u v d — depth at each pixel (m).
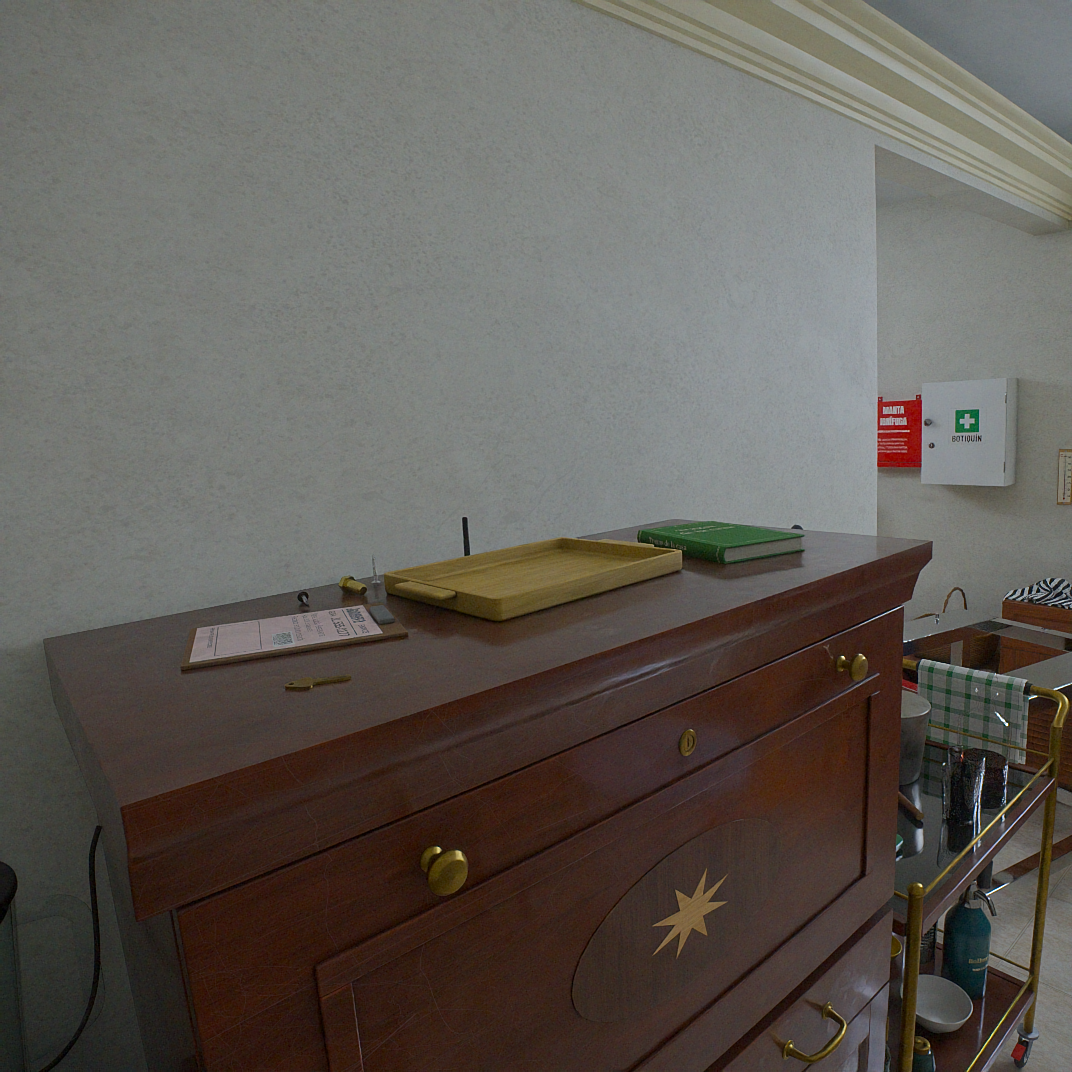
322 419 0.944
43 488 0.756
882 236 3.307
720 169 1.399
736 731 0.790
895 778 1.054
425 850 0.549
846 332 1.732
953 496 3.227
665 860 0.730
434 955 0.563
